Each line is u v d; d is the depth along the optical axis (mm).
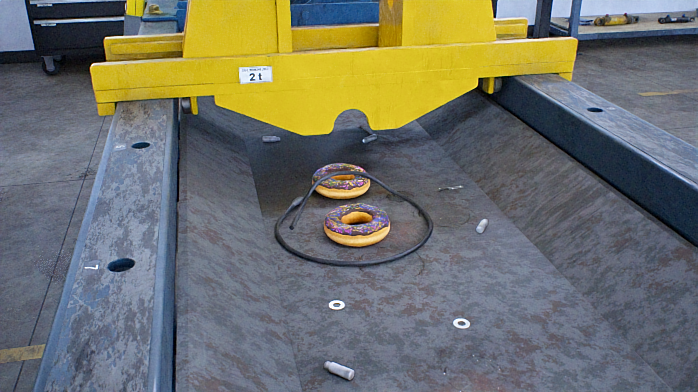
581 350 801
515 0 6080
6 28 5272
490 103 1416
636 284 868
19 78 4983
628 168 993
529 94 1275
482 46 1298
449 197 1185
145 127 1072
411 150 1389
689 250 857
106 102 1193
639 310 837
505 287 925
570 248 981
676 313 804
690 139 3781
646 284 859
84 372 541
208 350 699
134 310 618
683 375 744
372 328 842
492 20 1322
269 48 1251
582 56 5531
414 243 1037
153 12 1898
